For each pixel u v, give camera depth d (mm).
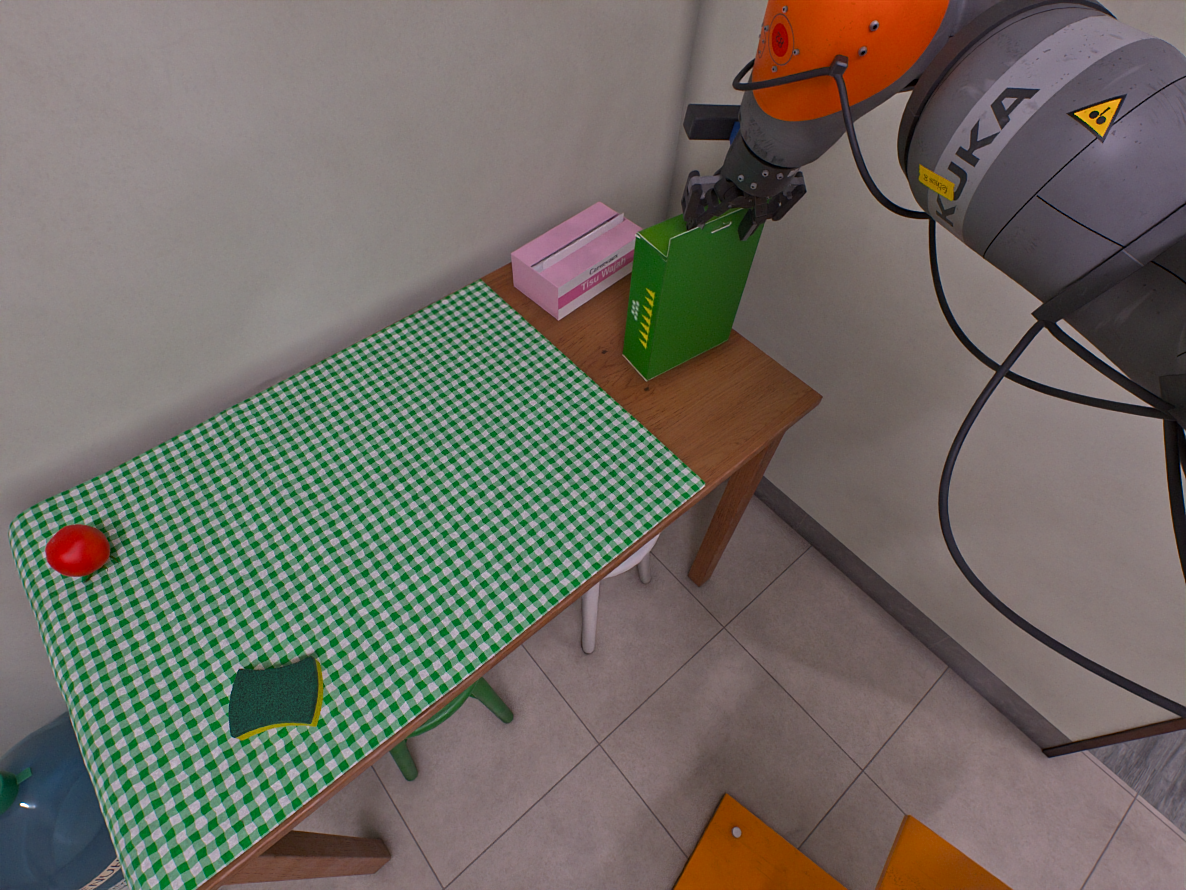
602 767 1316
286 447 872
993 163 368
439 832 1247
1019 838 1255
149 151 663
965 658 1383
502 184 1010
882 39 449
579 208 1170
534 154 1013
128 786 634
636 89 1066
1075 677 1172
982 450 1066
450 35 794
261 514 813
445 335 998
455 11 778
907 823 613
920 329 1035
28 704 1079
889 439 1215
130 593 750
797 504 1564
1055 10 363
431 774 1305
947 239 922
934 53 493
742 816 1259
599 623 1489
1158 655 1015
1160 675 1032
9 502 817
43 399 760
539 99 948
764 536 1624
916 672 1435
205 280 794
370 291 977
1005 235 385
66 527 732
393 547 790
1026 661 1246
